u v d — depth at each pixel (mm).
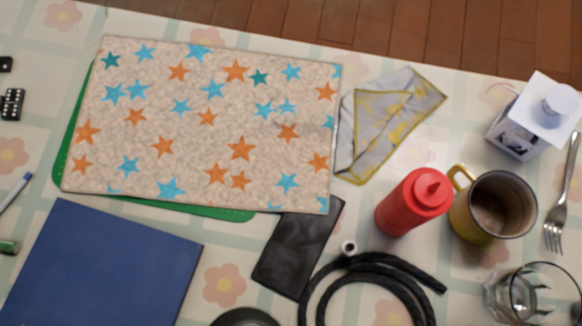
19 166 619
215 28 689
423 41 1552
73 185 607
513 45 1554
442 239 603
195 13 1563
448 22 1576
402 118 650
